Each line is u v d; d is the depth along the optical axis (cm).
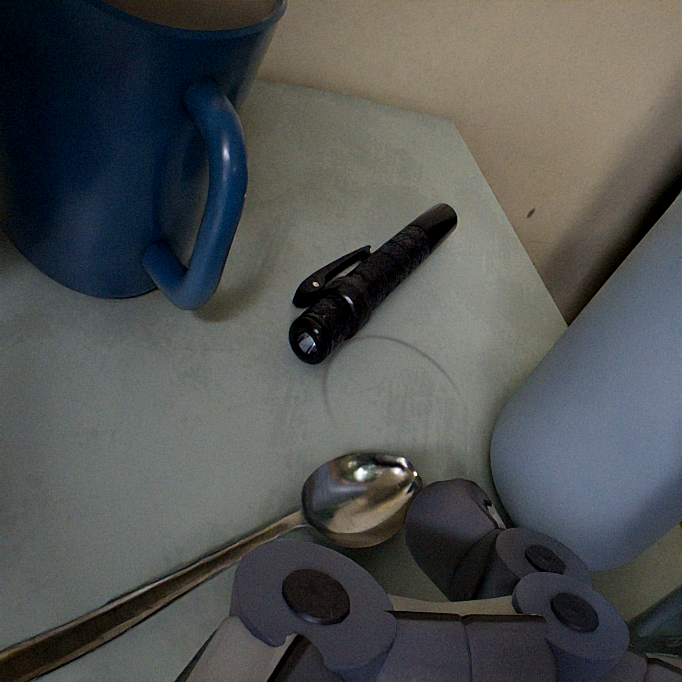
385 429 21.8
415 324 25.9
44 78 10.9
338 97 32.1
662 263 17.7
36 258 13.9
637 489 19.5
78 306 15.1
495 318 29.7
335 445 20.0
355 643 5.5
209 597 14.1
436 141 36.0
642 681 7.6
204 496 15.7
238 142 13.2
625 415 18.6
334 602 5.8
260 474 17.4
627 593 24.7
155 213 15.2
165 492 14.7
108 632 11.1
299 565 6.0
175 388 16.7
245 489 16.8
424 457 22.2
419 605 7.0
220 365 18.4
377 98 34.8
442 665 6.2
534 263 57.8
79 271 14.5
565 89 42.6
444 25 33.2
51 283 14.6
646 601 25.1
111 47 10.7
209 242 14.0
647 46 43.0
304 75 30.4
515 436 21.5
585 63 41.5
